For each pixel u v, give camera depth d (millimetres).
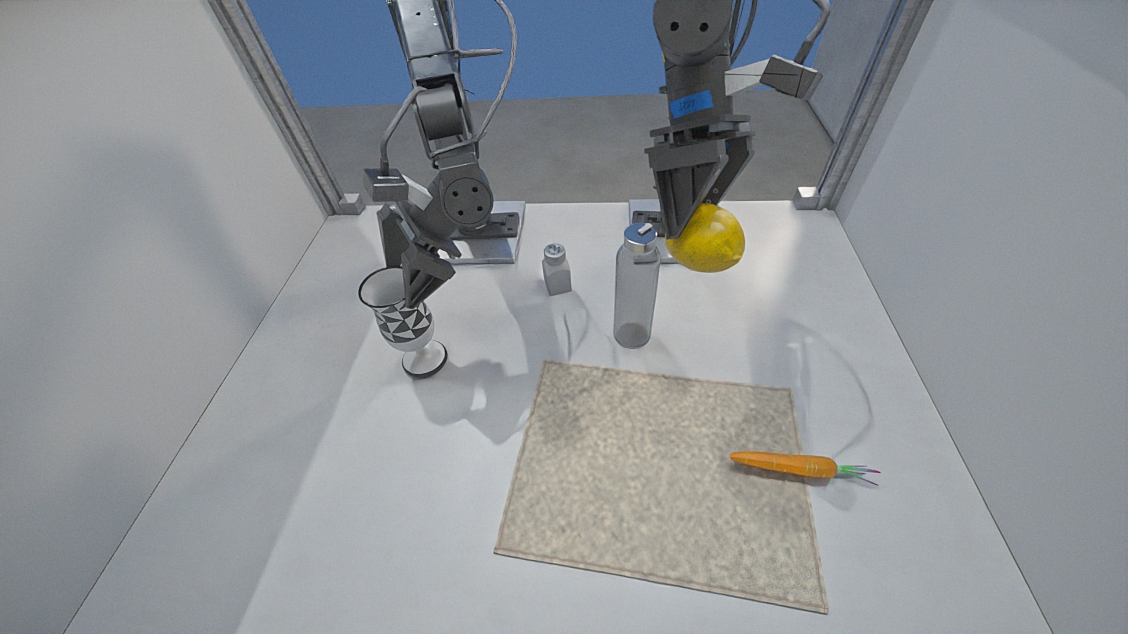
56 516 554
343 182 2514
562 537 597
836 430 675
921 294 723
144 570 604
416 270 612
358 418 733
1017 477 553
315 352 825
